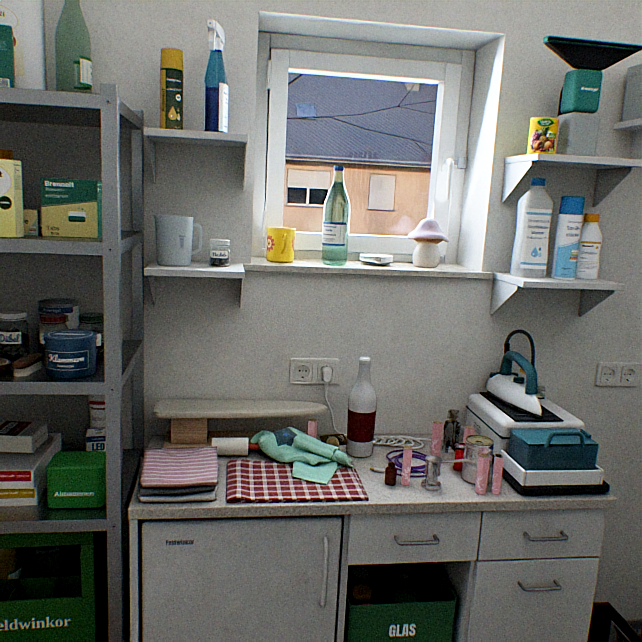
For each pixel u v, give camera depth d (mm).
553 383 2031
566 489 1601
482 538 1596
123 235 1553
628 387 2073
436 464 1591
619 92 1874
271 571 1538
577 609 1679
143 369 1808
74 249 1331
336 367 1908
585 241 1835
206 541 1498
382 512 1523
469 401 1929
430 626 1670
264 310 1852
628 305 2015
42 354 1598
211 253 1679
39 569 1752
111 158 1304
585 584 1667
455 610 1723
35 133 1673
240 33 1696
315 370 1900
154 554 1486
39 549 1777
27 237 1354
